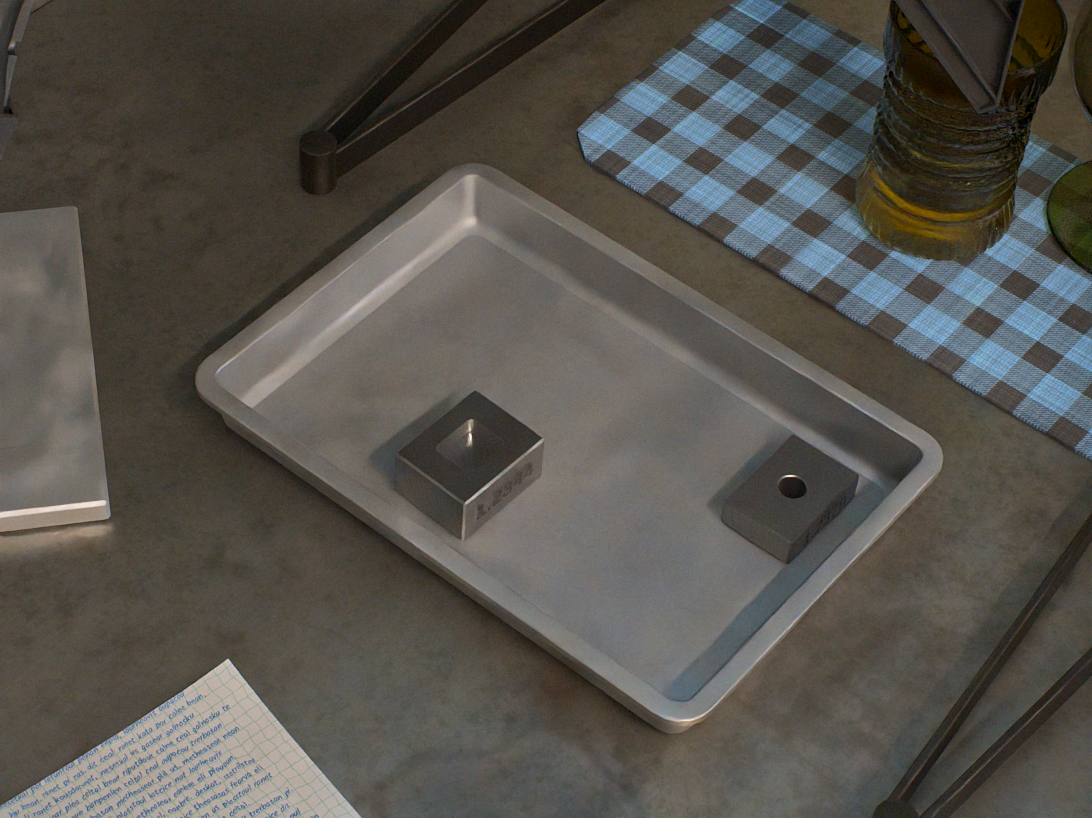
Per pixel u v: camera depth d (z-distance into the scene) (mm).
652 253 1138
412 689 970
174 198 1146
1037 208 1169
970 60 1038
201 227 1134
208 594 995
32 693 959
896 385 1091
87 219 1134
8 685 961
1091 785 957
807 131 1196
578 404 1069
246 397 1058
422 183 1161
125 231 1130
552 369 1082
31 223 1113
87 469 1019
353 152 1151
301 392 1065
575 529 1023
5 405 1040
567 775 947
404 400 1065
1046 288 1133
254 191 1152
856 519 1034
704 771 952
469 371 1078
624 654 982
